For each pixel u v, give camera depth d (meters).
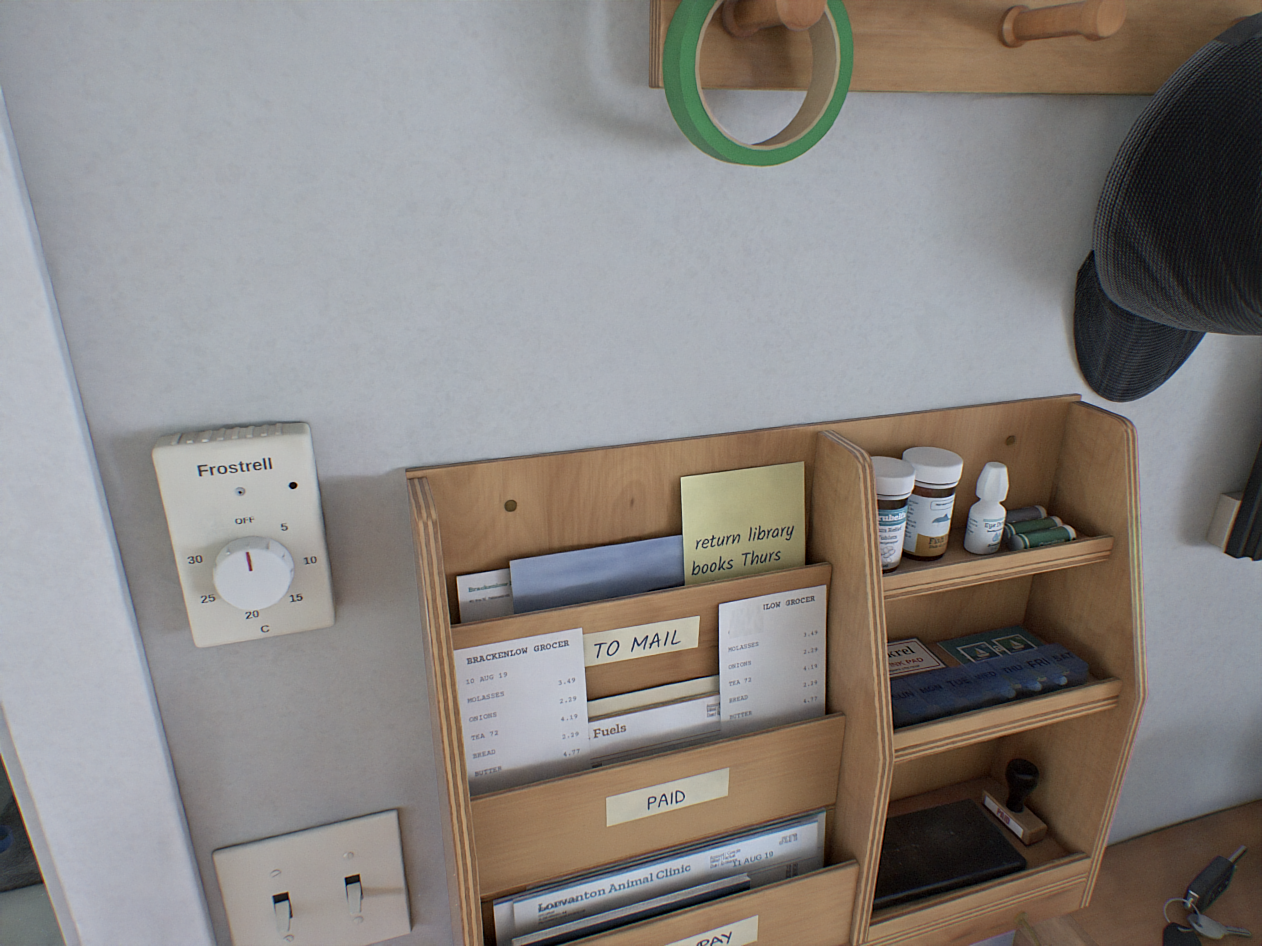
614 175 0.474
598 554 0.543
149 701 0.485
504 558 0.533
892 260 0.551
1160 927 0.796
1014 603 0.699
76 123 0.389
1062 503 0.654
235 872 0.555
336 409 0.472
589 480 0.532
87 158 0.395
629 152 0.472
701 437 0.549
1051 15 0.463
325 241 0.439
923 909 0.624
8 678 0.454
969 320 0.588
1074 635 0.658
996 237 0.570
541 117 0.451
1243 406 0.708
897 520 0.562
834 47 0.433
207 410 0.451
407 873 0.608
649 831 0.560
